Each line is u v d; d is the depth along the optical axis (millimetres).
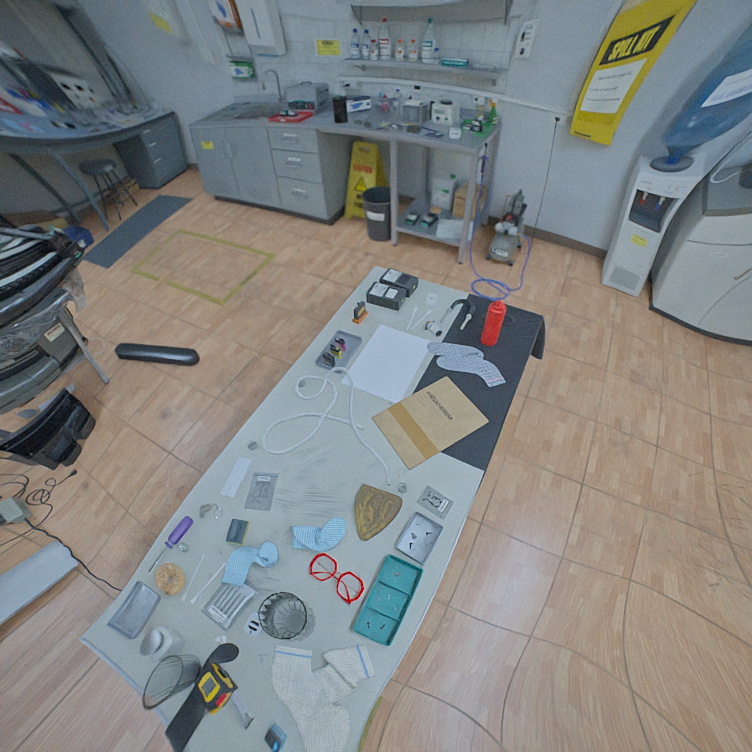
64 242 1894
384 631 863
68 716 1398
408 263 2984
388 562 962
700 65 1999
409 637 856
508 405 1233
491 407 1230
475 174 2396
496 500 1859
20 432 1952
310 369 1349
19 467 2003
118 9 3346
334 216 3309
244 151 3028
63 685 1440
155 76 3548
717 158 2147
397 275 1569
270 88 3094
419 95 2405
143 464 2022
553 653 1404
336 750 707
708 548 1623
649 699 1343
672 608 1485
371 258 3037
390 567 955
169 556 974
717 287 2152
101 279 3089
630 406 2143
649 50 1882
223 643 824
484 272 2890
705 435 1983
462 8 2153
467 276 2869
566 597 1558
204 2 2876
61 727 1390
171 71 3413
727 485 1801
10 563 1705
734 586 1550
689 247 2070
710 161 2158
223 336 2578
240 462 1142
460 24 2186
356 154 3037
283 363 2421
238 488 1095
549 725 1285
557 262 2946
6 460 2036
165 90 3597
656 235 2244
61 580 1633
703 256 2069
